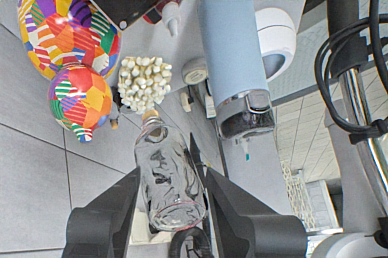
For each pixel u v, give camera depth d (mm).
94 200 136
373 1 644
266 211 123
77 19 343
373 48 630
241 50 396
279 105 2482
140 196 815
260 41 481
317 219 6509
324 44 657
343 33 659
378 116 3180
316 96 2436
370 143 650
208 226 1212
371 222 669
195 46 564
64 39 351
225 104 403
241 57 395
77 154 575
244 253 142
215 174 158
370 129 615
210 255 939
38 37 356
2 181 399
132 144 843
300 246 103
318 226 6487
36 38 358
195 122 1870
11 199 406
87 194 576
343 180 731
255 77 389
